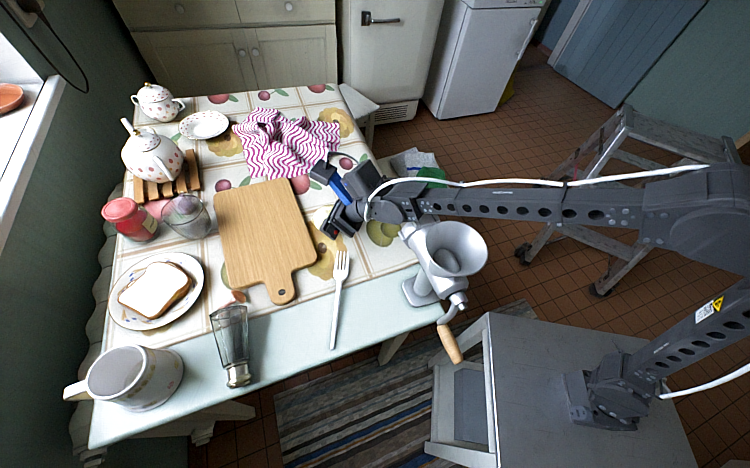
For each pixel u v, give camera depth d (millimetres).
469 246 501
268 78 1721
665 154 2415
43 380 570
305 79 1804
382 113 2108
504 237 1741
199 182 775
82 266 746
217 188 787
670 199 275
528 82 2905
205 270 650
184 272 610
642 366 448
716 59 2138
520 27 1898
